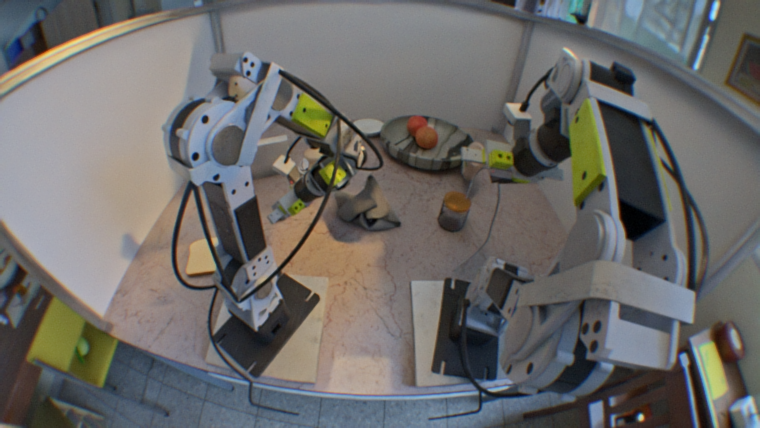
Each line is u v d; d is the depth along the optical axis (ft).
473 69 3.085
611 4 1.666
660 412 1.929
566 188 2.267
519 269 1.147
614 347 0.258
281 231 2.158
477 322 1.300
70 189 1.101
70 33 2.719
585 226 0.388
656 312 0.251
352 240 2.120
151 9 4.167
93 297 1.299
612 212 0.346
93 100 1.180
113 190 1.567
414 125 3.049
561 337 0.412
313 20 2.687
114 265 1.581
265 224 2.207
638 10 1.558
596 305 0.318
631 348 0.249
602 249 0.325
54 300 1.339
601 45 1.455
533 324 0.490
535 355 0.454
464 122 3.693
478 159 1.214
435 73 3.181
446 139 3.256
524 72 2.880
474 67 3.062
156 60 1.785
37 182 0.789
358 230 2.198
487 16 2.525
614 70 0.497
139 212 1.919
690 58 1.639
